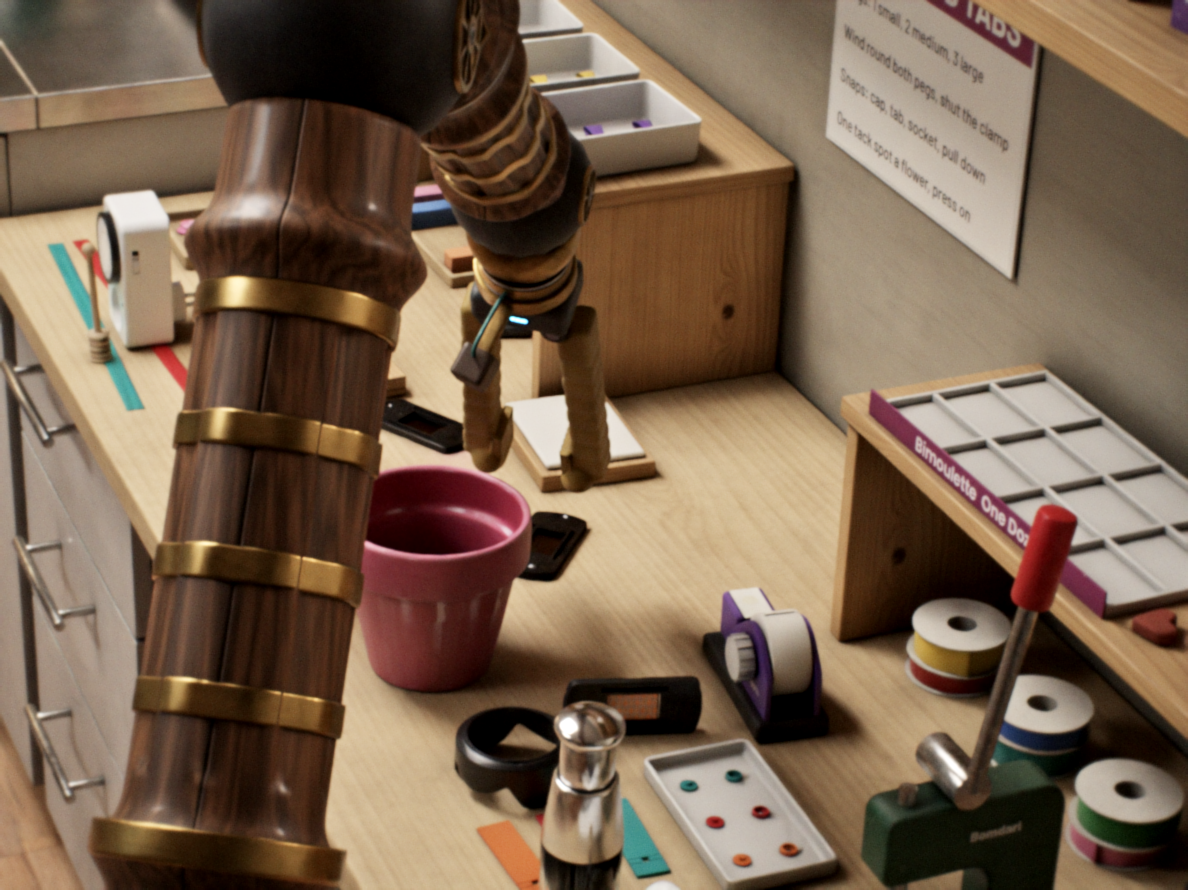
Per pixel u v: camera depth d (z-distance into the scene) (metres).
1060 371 2.088
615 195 2.365
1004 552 1.860
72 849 2.967
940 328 2.245
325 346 1.225
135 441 2.361
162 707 1.203
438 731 1.999
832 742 2.006
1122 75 1.592
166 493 2.285
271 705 1.198
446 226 2.763
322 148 1.235
